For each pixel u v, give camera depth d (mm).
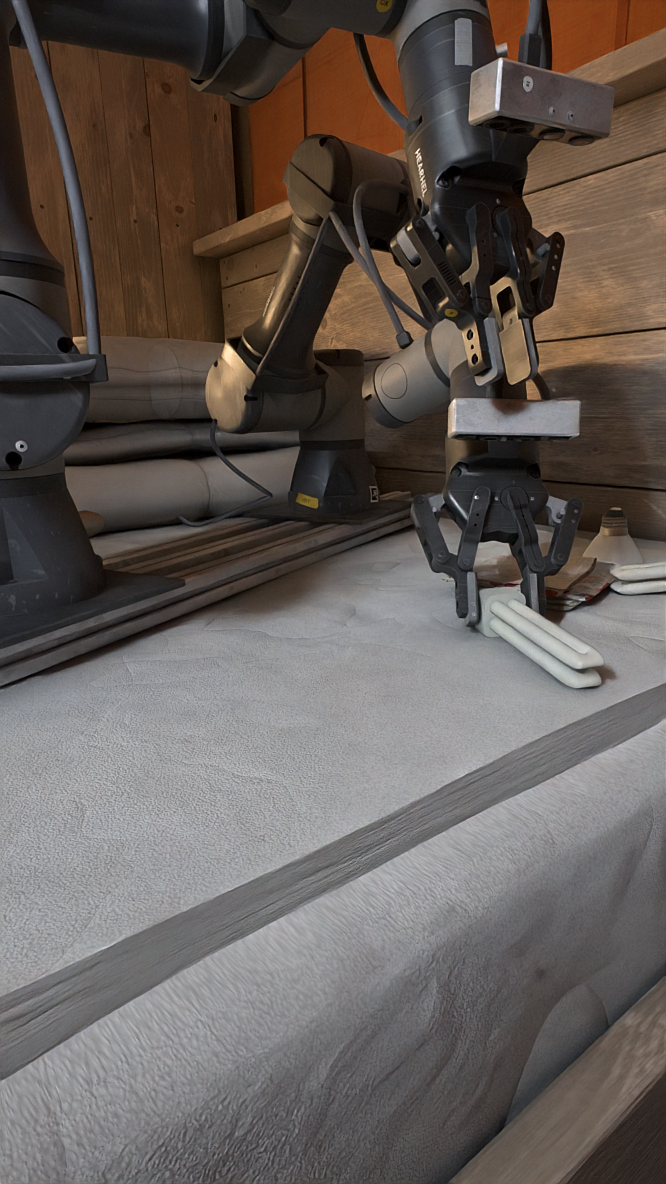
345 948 243
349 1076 241
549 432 492
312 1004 229
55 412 375
